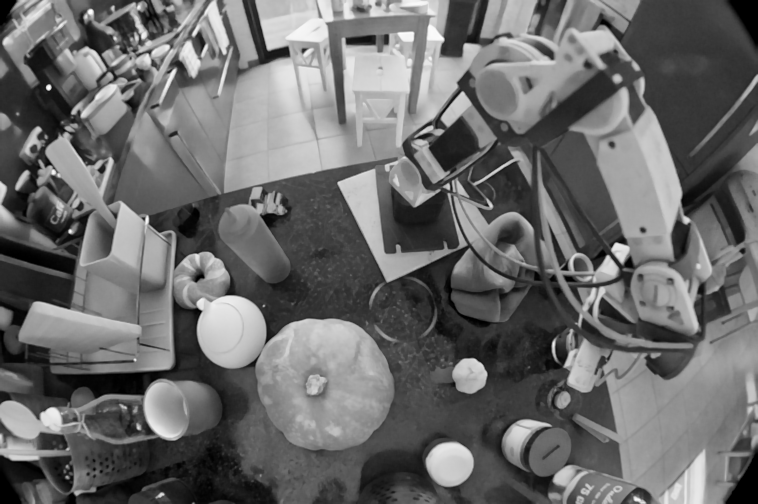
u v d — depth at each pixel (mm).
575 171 1292
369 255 486
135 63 810
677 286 131
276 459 349
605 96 119
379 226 497
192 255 454
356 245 494
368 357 335
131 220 376
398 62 1485
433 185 356
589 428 351
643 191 136
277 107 1964
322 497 326
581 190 1281
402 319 442
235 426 367
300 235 501
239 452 349
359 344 344
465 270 438
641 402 1082
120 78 765
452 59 2276
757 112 265
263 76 2163
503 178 558
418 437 367
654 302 153
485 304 418
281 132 1844
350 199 519
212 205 529
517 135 214
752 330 1120
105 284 450
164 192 879
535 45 164
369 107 1496
